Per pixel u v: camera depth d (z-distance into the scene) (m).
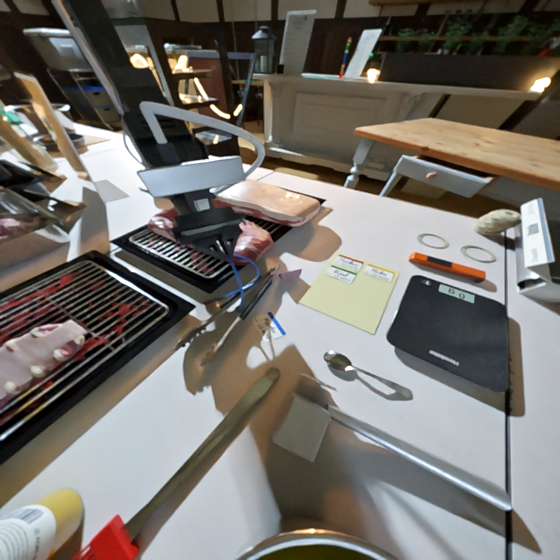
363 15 2.527
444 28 2.327
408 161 0.924
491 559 0.178
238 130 0.166
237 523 0.189
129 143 0.944
